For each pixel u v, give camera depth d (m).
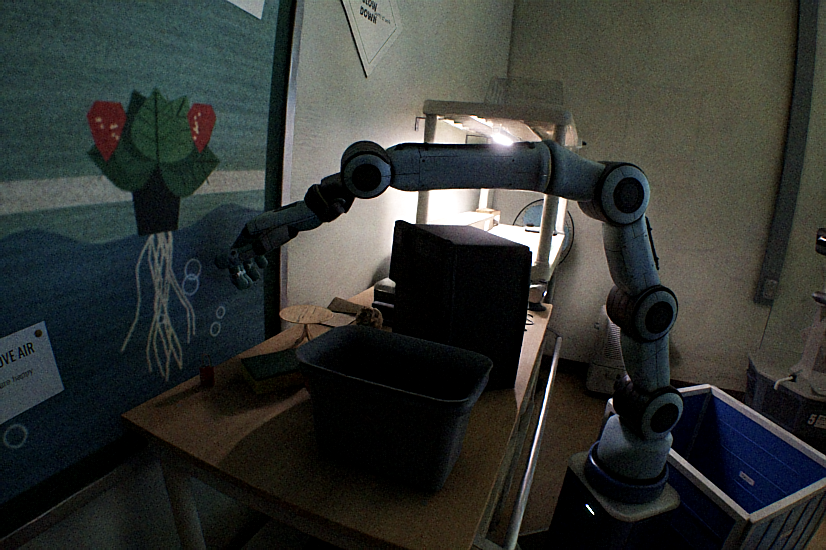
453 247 0.635
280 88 0.774
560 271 2.836
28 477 0.412
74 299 0.468
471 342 0.680
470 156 0.662
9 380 0.388
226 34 0.617
